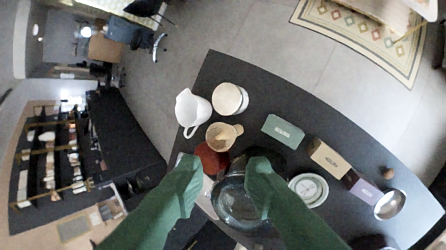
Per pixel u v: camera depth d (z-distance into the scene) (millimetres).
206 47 1268
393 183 127
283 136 202
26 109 850
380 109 561
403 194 100
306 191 227
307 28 759
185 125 300
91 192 1051
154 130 1975
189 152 405
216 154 279
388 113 525
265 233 269
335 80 728
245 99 264
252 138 291
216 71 320
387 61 474
